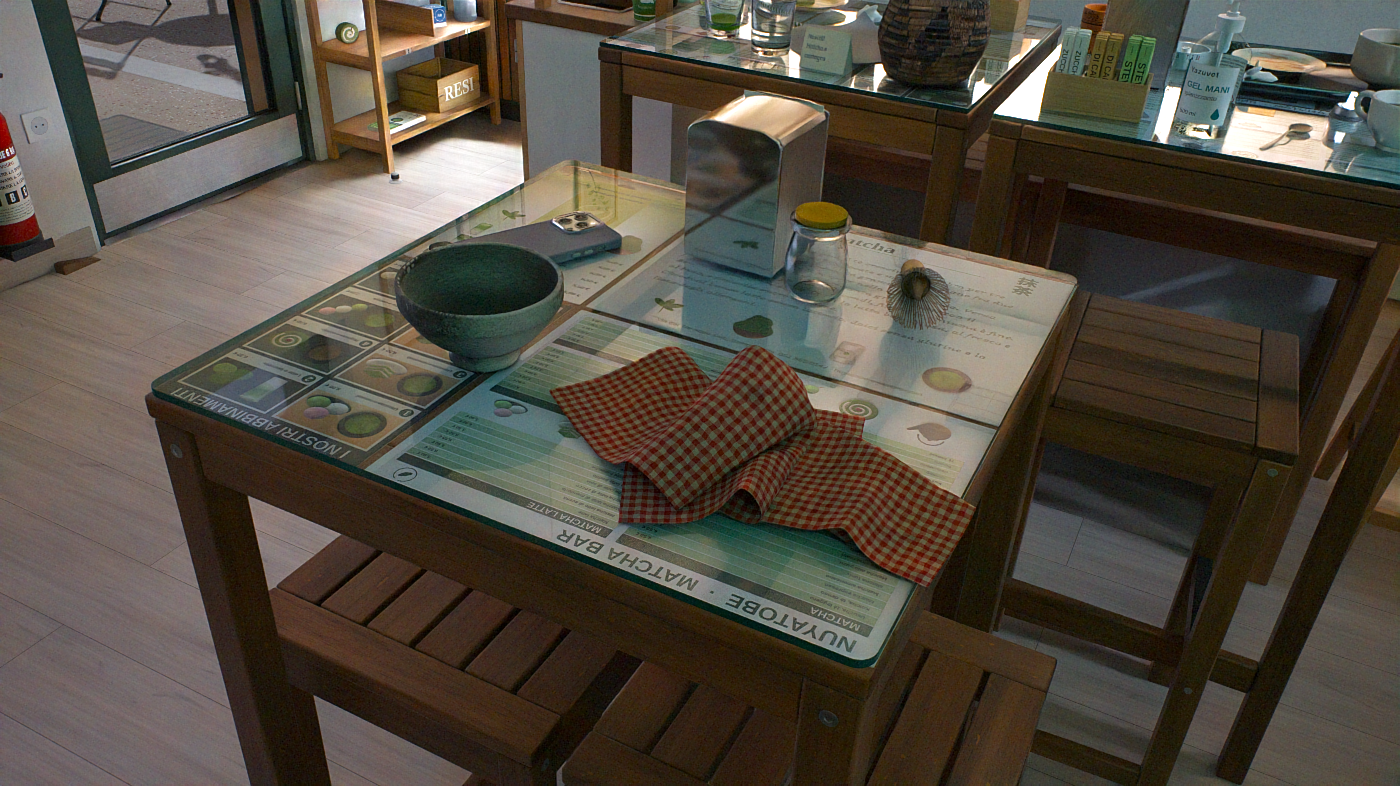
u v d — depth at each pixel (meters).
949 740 1.027
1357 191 1.403
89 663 2.044
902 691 1.077
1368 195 1.400
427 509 0.791
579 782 0.979
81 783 1.827
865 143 2.401
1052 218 2.184
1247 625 2.241
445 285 0.963
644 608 0.731
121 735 1.910
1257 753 1.968
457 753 1.064
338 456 0.834
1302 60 1.791
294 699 1.187
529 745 1.004
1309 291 2.459
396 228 3.706
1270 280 2.486
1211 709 2.049
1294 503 2.225
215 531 0.951
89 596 2.190
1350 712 2.058
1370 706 2.073
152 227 3.627
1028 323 1.055
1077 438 1.573
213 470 0.908
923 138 1.635
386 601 1.157
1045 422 1.582
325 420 0.874
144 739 1.904
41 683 2.001
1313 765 1.951
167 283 3.311
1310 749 1.981
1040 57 1.974
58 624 2.124
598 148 2.516
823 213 1.028
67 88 3.277
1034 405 1.173
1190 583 1.963
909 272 1.038
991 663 1.111
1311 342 2.507
